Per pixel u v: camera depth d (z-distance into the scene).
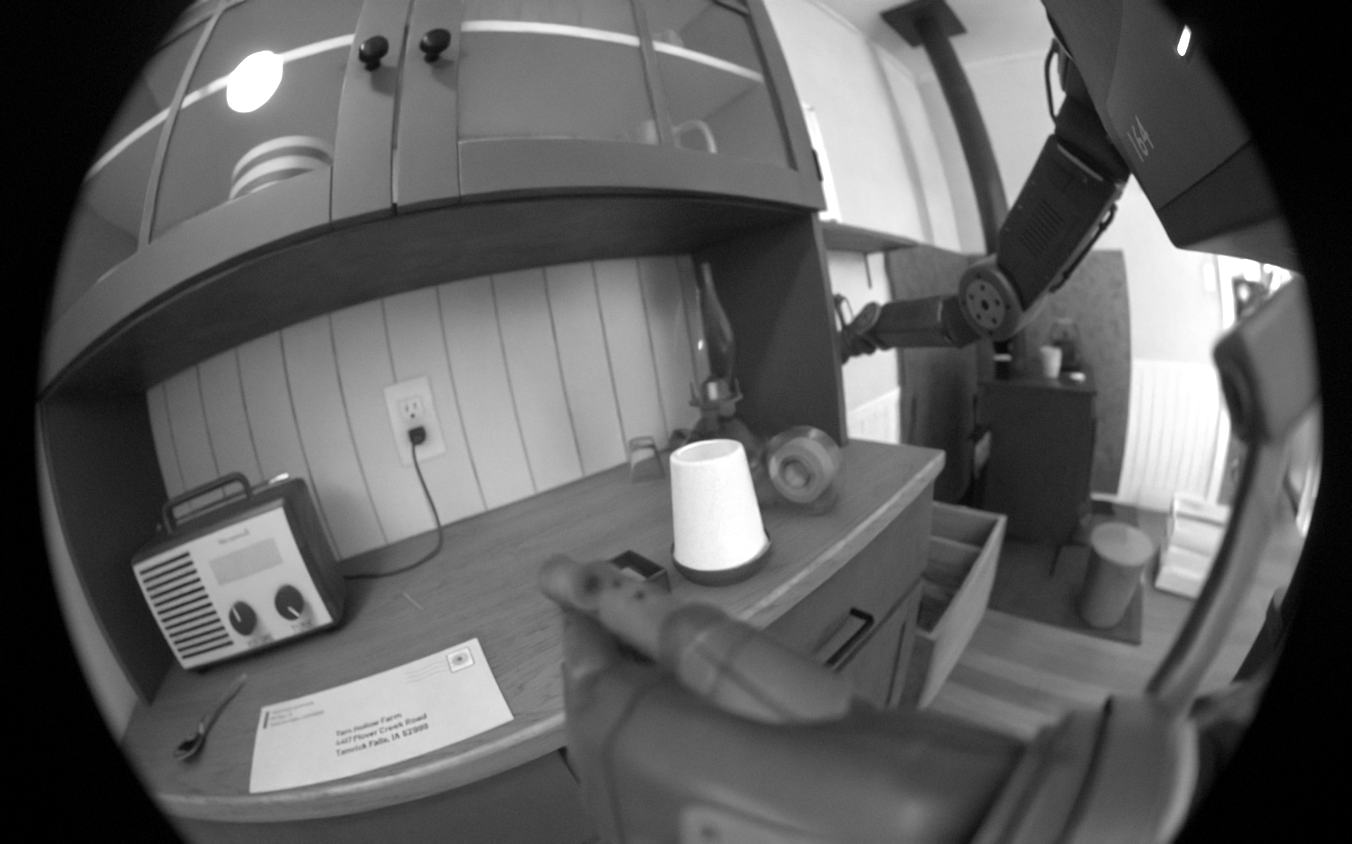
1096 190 0.167
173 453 0.254
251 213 0.153
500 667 0.256
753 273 0.643
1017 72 1.020
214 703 0.126
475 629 0.303
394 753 0.159
